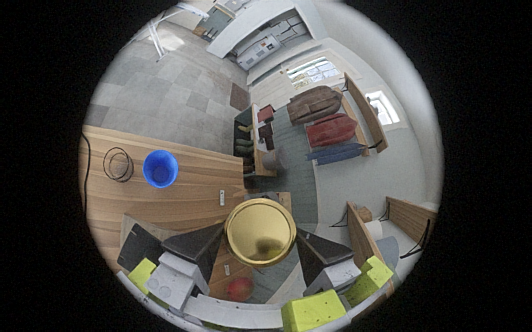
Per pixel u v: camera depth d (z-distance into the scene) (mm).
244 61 1935
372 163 698
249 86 2192
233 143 1511
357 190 780
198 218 234
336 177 950
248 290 185
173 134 836
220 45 1171
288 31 1241
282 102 1498
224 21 843
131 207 103
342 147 849
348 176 865
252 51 1675
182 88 906
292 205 1232
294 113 1226
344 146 837
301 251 64
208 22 742
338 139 859
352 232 451
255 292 242
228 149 1422
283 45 1673
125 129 397
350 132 777
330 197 961
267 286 279
